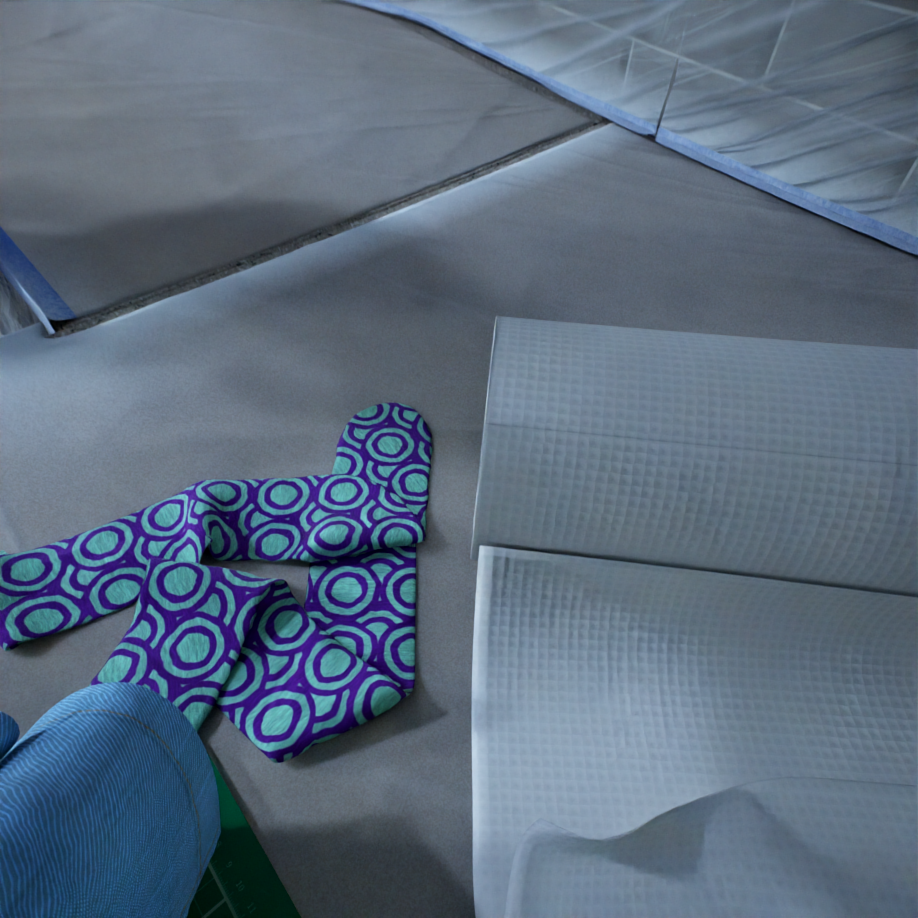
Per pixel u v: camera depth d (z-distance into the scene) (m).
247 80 0.863
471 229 0.669
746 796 0.343
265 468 0.469
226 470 0.467
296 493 0.453
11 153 0.725
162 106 0.808
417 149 0.768
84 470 0.464
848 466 0.322
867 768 0.355
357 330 0.567
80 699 0.289
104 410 0.500
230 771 0.345
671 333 0.368
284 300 0.589
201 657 0.377
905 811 0.344
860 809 0.343
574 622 0.373
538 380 0.336
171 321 0.566
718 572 0.353
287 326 0.567
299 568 0.419
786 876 0.323
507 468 0.332
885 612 0.363
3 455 0.470
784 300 0.606
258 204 0.686
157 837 0.261
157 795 0.267
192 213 0.670
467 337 0.565
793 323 0.585
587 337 0.355
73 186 0.691
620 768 0.350
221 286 0.599
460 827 0.332
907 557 0.331
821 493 0.323
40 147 0.736
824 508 0.325
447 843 0.327
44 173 0.704
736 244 0.660
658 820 0.327
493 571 0.364
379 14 1.016
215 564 0.420
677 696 0.371
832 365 0.343
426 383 0.528
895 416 0.326
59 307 0.569
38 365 0.527
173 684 0.367
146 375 0.525
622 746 0.357
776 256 0.649
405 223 0.673
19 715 0.362
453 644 0.390
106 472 0.464
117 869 0.237
